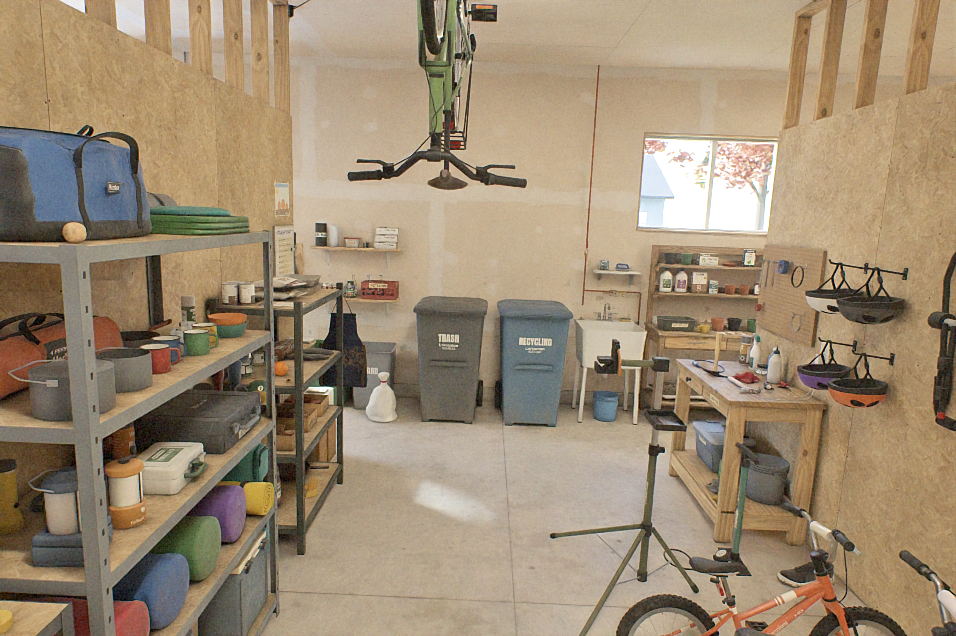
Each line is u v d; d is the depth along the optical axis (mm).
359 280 6005
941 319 2491
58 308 2019
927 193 2722
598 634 2766
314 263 5985
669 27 4434
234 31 3403
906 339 2820
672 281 5943
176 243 1762
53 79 1955
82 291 1358
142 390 1710
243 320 2446
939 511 2577
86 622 1617
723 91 5634
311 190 5865
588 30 4575
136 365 1689
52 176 1434
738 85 5622
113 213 1639
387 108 5721
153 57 2523
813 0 3794
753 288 5938
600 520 3811
